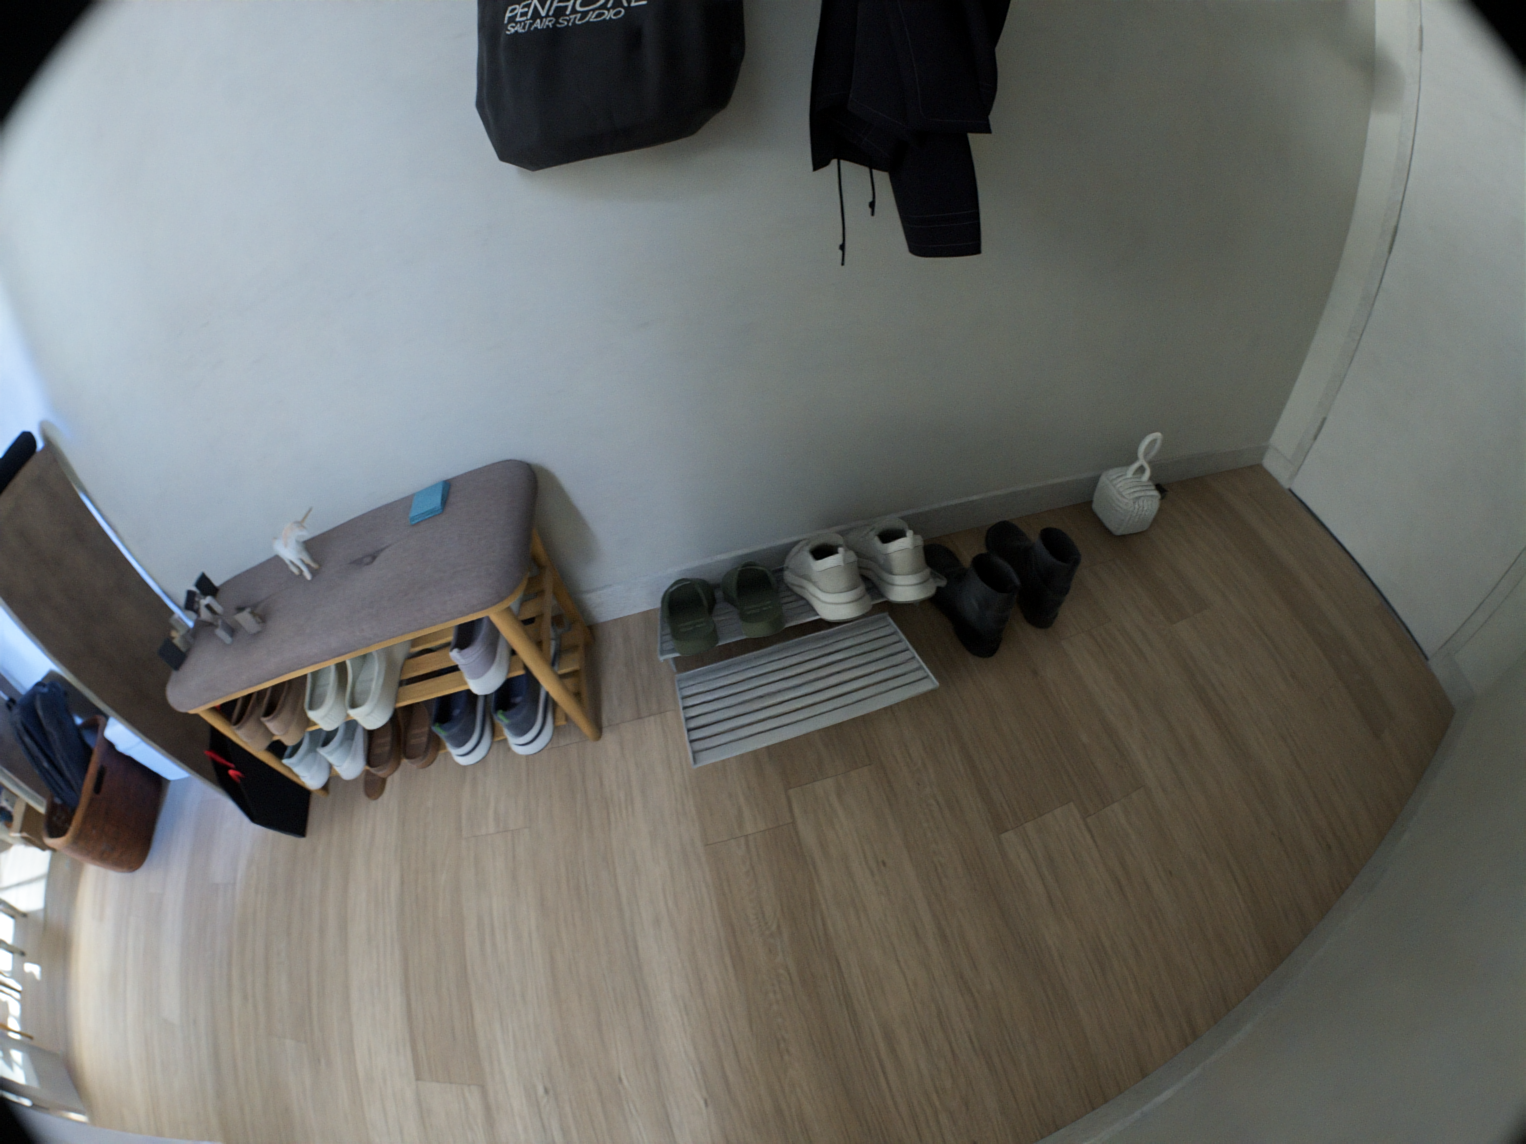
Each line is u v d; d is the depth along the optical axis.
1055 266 0.742
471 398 0.677
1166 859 0.685
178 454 0.475
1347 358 0.859
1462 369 0.446
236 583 0.631
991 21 0.281
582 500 0.886
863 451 0.978
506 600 0.613
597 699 0.989
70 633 0.321
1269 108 0.418
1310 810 0.659
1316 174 0.522
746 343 0.754
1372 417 0.841
